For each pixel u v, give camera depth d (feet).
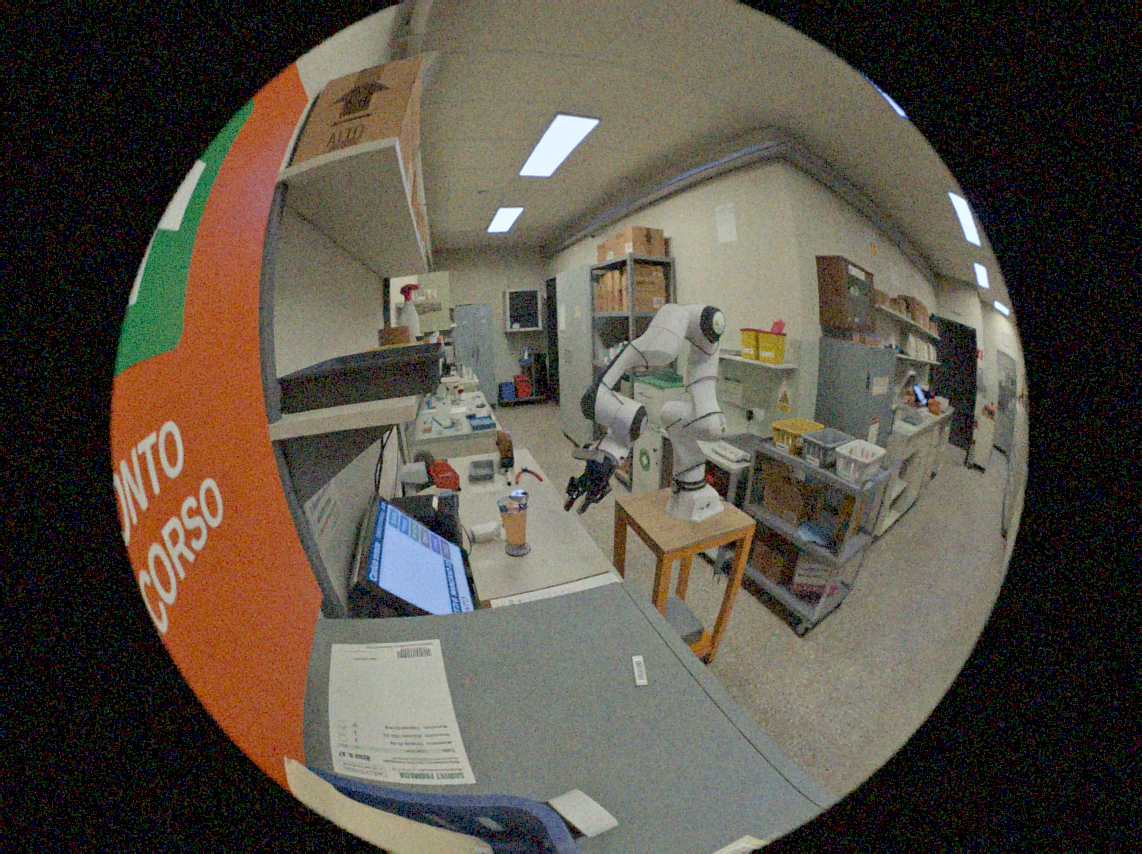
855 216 5.933
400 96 0.982
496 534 3.381
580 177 9.623
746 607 5.773
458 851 0.172
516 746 0.764
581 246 15.643
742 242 6.845
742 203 6.430
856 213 5.933
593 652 1.182
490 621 1.344
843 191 5.194
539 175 9.102
